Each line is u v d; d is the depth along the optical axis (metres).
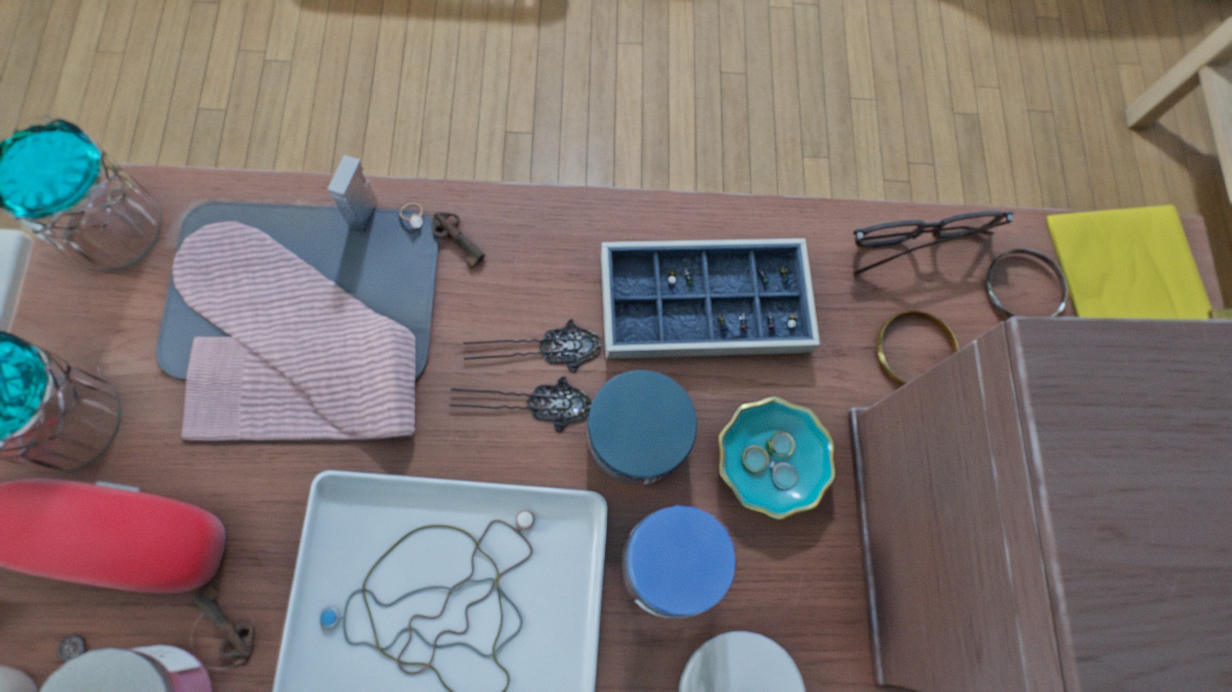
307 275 0.644
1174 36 1.878
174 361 0.620
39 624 0.561
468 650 0.570
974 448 0.454
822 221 0.698
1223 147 1.530
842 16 1.834
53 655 0.555
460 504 0.601
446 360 0.638
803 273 0.657
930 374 0.509
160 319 0.633
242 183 0.674
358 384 0.614
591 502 0.604
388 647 0.566
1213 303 0.698
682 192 0.698
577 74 1.741
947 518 0.484
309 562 0.578
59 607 0.565
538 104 1.711
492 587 0.582
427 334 0.640
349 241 0.660
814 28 1.819
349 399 0.613
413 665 0.565
